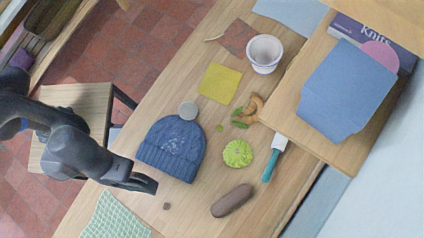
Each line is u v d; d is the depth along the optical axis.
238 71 1.016
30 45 1.971
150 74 2.069
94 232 0.976
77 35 2.240
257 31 1.037
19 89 0.814
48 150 0.607
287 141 0.926
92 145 0.646
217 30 1.059
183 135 0.970
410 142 0.312
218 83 1.014
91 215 0.991
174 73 1.048
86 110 1.158
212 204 0.906
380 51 0.425
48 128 0.995
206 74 1.026
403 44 0.148
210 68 1.028
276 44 0.909
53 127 0.700
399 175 0.291
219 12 1.073
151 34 2.134
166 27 2.128
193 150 0.961
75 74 2.165
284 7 1.038
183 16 2.127
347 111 0.355
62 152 0.595
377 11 0.140
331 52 0.372
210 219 0.934
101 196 0.997
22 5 1.390
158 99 1.037
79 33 2.241
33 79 1.901
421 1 0.132
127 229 0.963
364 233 0.289
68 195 1.983
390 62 0.420
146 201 0.973
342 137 0.427
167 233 0.944
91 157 0.641
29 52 1.959
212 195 0.948
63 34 1.938
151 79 2.060
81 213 0.997
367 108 0.352
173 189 0.969
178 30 2.108
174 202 0.960
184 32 2.099
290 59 1.000
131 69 2.099
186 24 2.110
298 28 1.013
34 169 1.144
